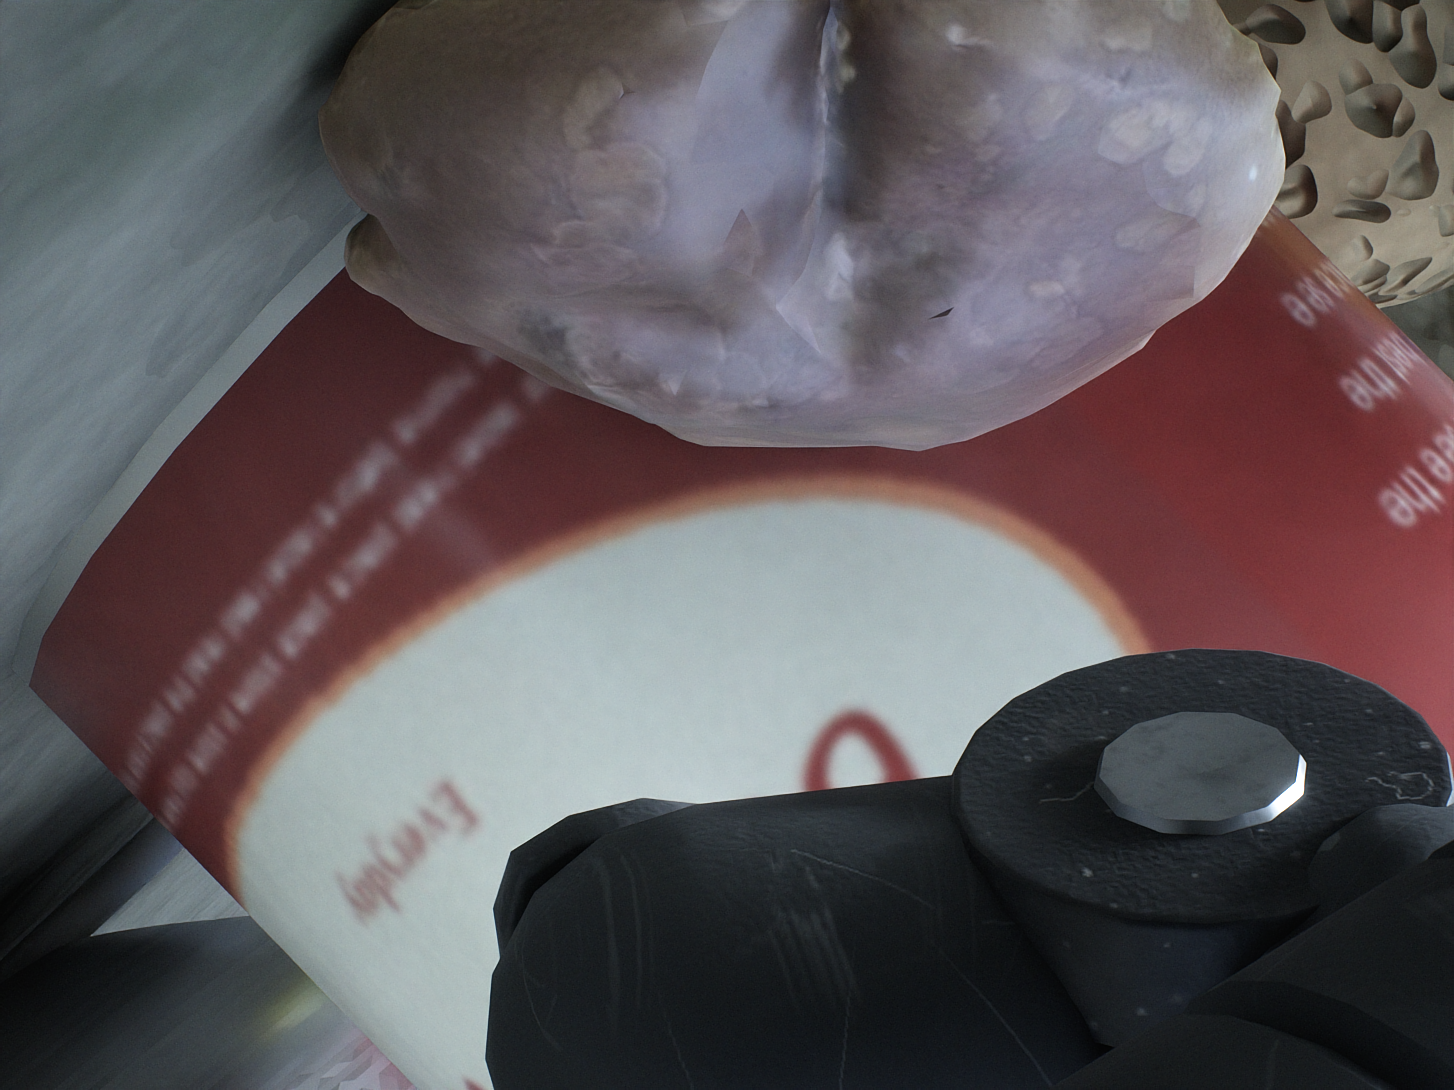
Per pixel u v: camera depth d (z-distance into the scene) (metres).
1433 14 0.397
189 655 0.296
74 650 0.305
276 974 0.390
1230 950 0.150
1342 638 0.285
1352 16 0.393
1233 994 0.107
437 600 0.285
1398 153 0.397
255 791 0.300
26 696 0.334
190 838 0.315
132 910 0.509
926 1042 0.153
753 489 0.281
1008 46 0.229
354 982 0.309
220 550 0.291
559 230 0.236
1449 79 0.398
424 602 0.285
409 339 0.283
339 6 0.235
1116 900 0.151
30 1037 0.379
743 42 0.228
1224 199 0.243
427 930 0.296
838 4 0.232
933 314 0.245
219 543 0.290
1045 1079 0.154
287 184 0.260
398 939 0.299
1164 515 0.284
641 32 0.227
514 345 0.251
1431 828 0.152
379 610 0.287
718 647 0.281
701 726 0.281
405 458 0.284
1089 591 0.281
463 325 0.252
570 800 0.285
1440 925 0.103
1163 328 0.292
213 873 0.317
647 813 0.166
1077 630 0.280
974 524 0.281
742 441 0.266
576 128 0.230
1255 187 0.246
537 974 0.157
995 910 0.154
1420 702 0.284
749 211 0.237
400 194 0.240
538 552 0.282
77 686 0.309
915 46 0.230
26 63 0.198
